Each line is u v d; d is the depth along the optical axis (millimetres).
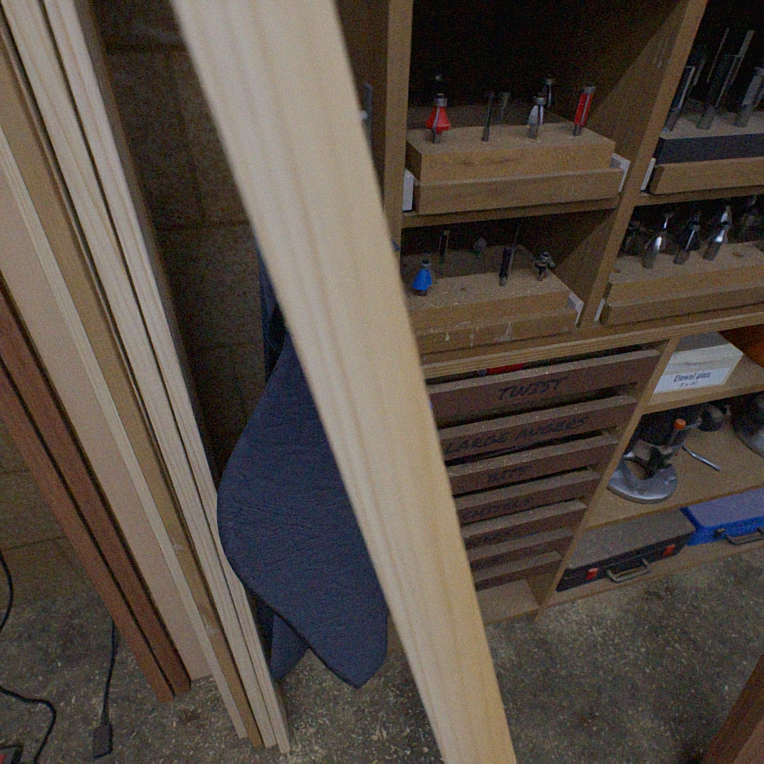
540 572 1042
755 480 1076
